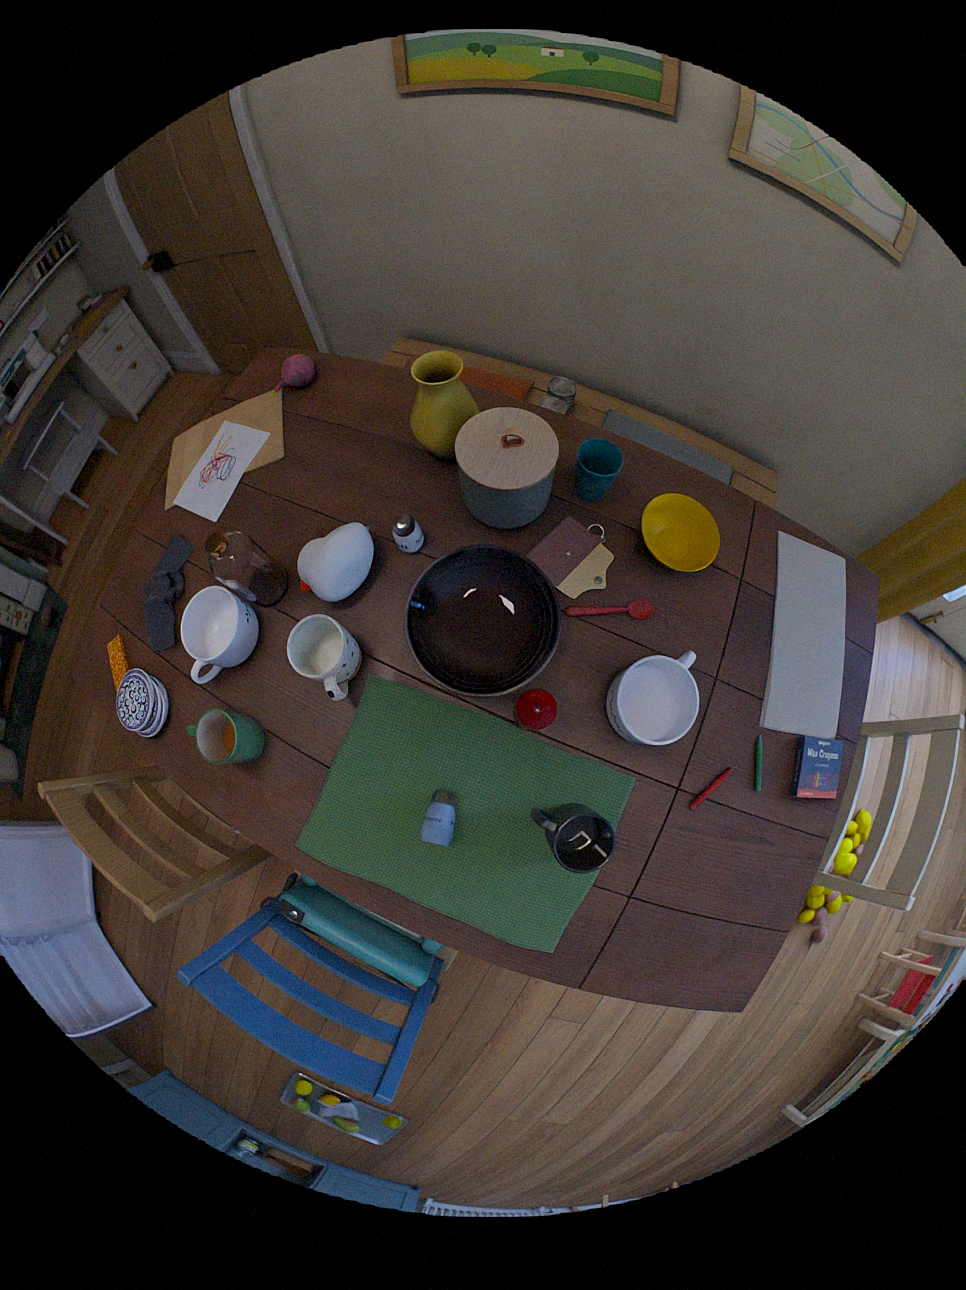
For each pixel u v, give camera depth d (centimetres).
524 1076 101.9
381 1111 93.9
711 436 113.4
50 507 163.3
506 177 61.4
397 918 56.5
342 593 64.5
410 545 67.5
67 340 108.4
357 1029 50.2
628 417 109.5
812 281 53.3
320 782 61.9
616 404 114.2
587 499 71.7
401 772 62.1
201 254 98.1
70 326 111.2
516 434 56.4
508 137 50.1
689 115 29.7
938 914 99.7
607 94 30.9
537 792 61.0
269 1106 88.1
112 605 70.0
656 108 30.6
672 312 81.8
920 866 41.4
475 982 114.7
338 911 70.2
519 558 65.4
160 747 62.9
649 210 58.4
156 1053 88.5
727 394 96.4
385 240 88.0
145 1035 92.3
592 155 49.6
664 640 66.6
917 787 122.7
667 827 59.3
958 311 27.1
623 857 58.4
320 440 77.3
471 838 59.6
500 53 22.8
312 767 62.5
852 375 67.3
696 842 58.5
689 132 34.5
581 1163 77.9
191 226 82.5
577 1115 93.0
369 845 59.3
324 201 75.6
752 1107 79.8
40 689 139.8
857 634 65.9
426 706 64.4
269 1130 79.0
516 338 111.4
